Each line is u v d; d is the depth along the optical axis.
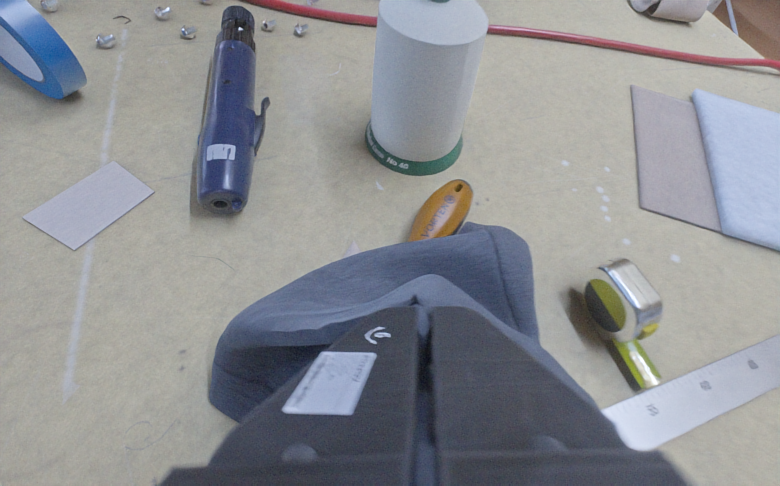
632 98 0.468
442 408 0.077
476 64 0.284
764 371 0.292
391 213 0.319
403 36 0.250
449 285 0.164
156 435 0.211
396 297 0.167
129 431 0.210
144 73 0.361
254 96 0.344
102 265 0.257
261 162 0.326
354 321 0.143
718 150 0.420
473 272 0.259
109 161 0.302
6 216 0.264
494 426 0.073
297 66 0.402
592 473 0.054
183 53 0.385
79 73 0.305
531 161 0.380
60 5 0.395
